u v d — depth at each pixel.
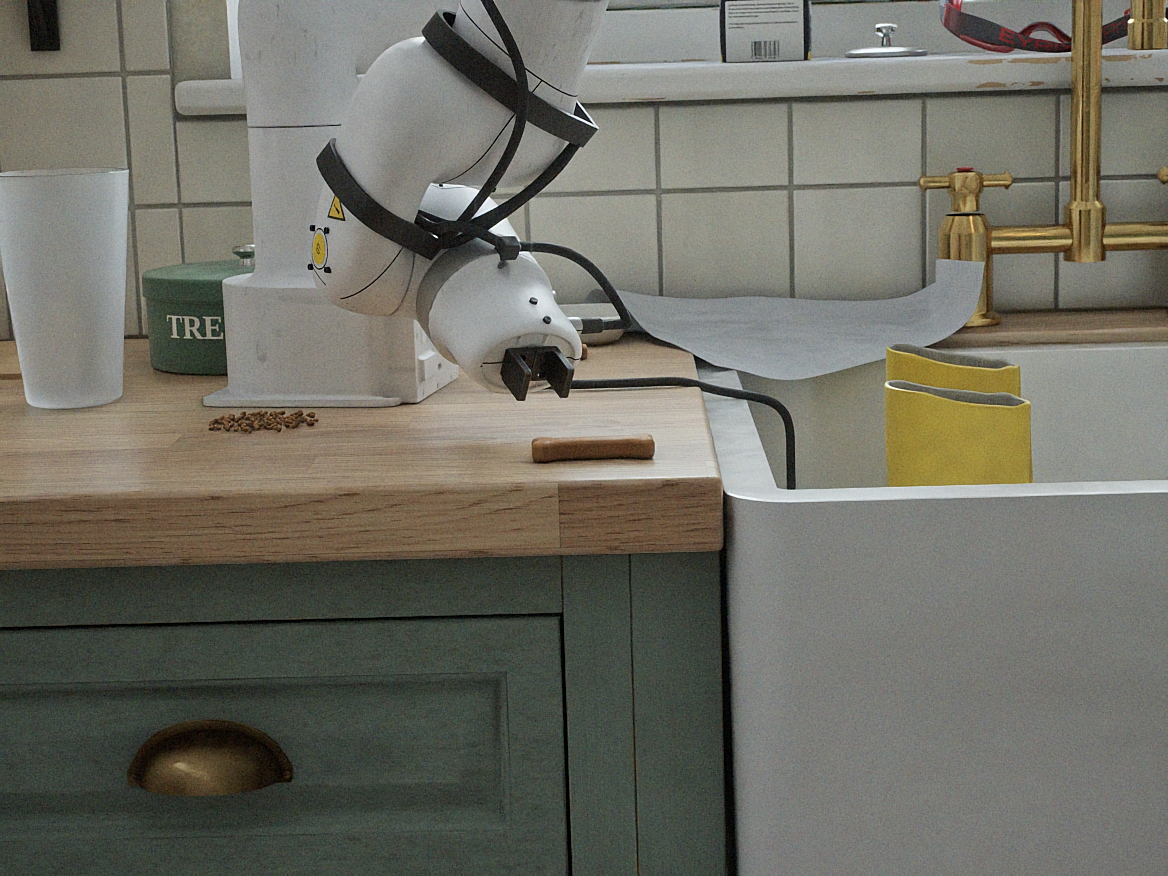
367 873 1.191
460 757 1.182
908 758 1.128
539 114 1.228
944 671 1.118
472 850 1.188
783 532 1.107
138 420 1.345
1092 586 1.108
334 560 1.131
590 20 1.210
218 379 1.503
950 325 1.617
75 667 1.173
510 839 1.187
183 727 1.179
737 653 1.139
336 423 1.312
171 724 1.183
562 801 1.182
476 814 1.193
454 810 1.193
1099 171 1.640
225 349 1.513
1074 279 1.708
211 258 1.717
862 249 1.707
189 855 1.191
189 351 1.521
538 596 1.162
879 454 1.601
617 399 1.367
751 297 1.687
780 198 1.701
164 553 1.130
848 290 1.713
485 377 1.232
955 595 1.110
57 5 1.684
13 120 1.701
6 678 1.175
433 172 1.226
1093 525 1.102
